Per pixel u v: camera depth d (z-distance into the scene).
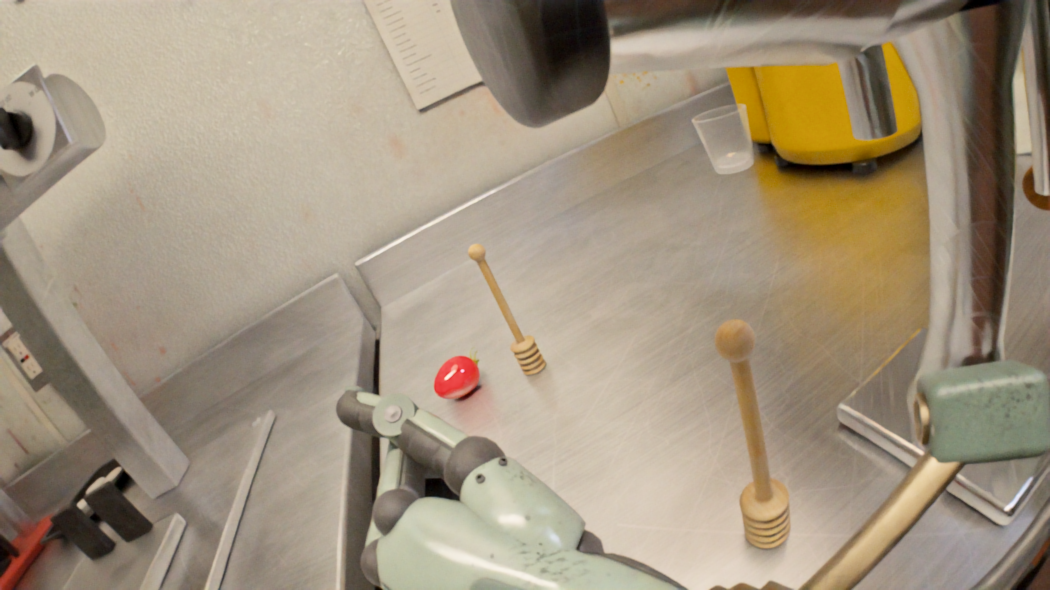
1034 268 0.185
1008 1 0.068
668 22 0.058
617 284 0.426
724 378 0.257
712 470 0.206
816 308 0.268
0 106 0.189
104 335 0.590
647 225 0.522
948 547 0.114
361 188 0.659
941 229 0.119
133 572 0.264
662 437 0.241
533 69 0.055
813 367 0.228
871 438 0.167
